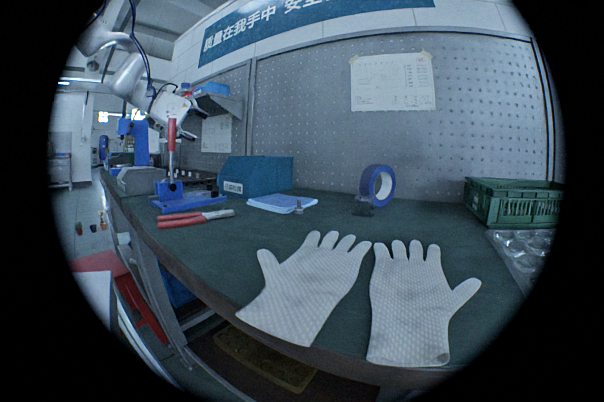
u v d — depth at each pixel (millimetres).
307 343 112
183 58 1389
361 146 690
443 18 525
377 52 640
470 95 493
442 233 320
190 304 744
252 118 922
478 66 465
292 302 166
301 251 277
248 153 935
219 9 1139
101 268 459
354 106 694
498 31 388
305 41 818
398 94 616
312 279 207
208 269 213
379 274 211
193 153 1210
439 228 346
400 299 160
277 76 855
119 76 326
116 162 804
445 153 550
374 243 309
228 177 613
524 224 242
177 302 695
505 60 402
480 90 495
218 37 1136
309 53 811
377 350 96
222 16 1131
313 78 770
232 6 1081
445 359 72
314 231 354
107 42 246
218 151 1067
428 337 99
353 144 704
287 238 331
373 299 166
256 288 190
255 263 243
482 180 463
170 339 512
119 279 469
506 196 277
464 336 89
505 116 432
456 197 533
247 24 998
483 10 425
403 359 86
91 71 2748
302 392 359
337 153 734
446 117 543
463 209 455
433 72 551
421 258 236
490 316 96
